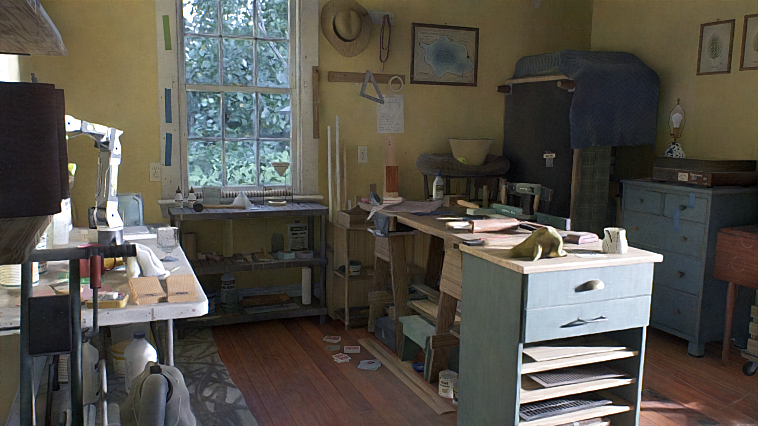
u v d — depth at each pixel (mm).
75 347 1437
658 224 3720
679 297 3601
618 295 2299
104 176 2466
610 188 4176
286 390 3004
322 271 3931
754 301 3633
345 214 3837
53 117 971
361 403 2879
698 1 3981
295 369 3259
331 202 4158
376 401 2902
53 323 1418
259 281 4142
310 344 3626
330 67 4124
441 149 4520
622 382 2411
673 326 3648
